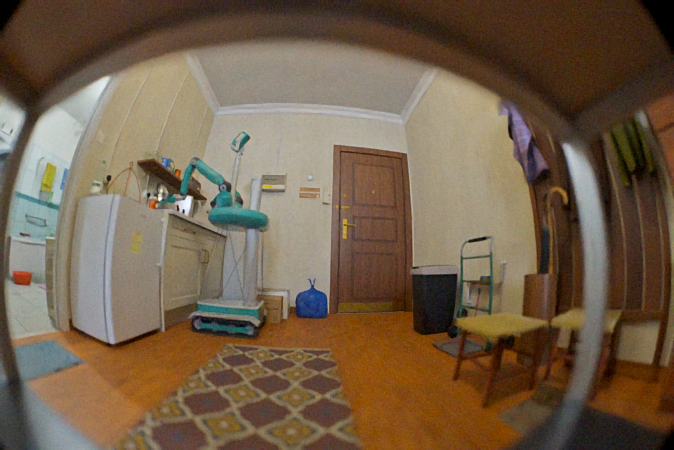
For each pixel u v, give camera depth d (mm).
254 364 1016
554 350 530
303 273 2601
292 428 539
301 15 162
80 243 744
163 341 1060
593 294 217
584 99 172
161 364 776
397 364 1081
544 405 395
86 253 745
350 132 2911
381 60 1948
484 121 1365
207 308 1491
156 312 1163
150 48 151
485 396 551
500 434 371
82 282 719
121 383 495
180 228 1516
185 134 2086
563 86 180
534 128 882
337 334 1709
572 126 229
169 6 122
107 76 156
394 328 1871
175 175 1763
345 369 1043
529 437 166
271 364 1044
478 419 485
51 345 396
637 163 228
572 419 140
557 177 776
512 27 135
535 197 960
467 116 1573
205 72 1959
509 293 1171
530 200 1014
